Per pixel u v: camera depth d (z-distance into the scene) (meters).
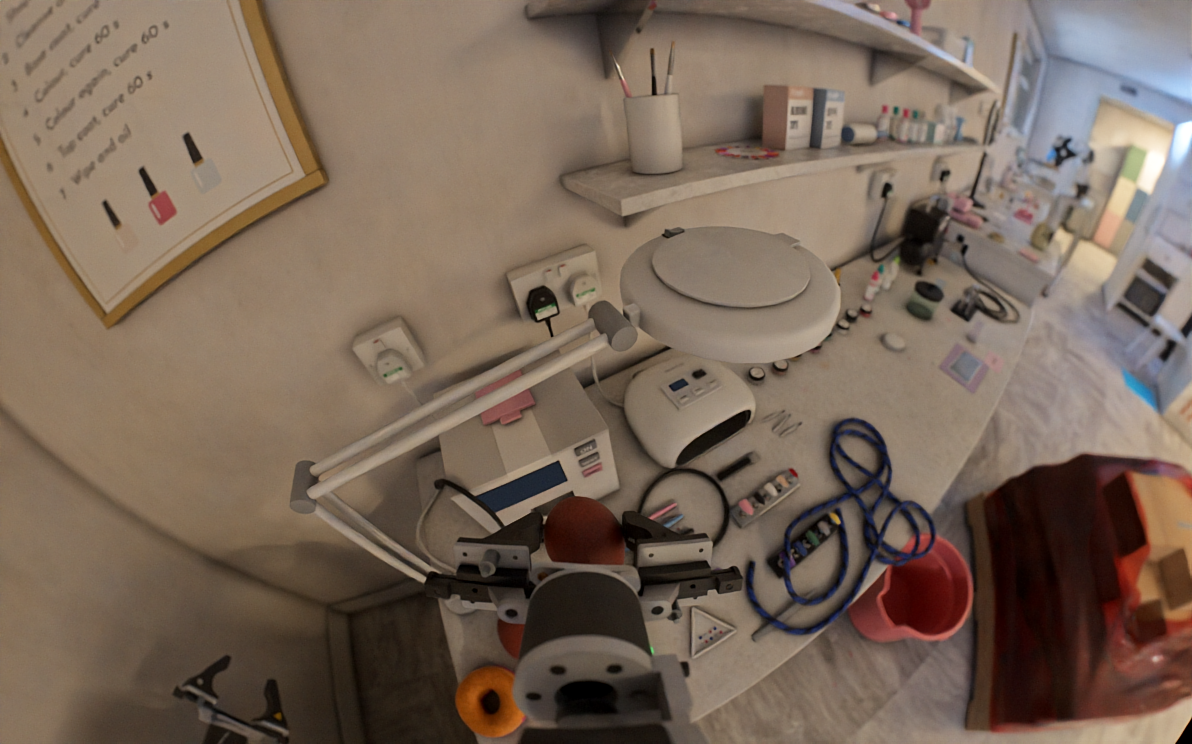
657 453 0.559
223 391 0.409
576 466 0.459
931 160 0.894
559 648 0.094
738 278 0.238
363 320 0.476
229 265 0.329
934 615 0.572
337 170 0.343
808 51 0.473
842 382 0.627
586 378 0.764
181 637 0.350
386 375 0.486
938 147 0.561
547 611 0.118
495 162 0.429
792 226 0.758
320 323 0.444
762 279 0.233
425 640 0.941
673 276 0.252
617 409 0.690
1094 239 1.880
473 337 0.583
